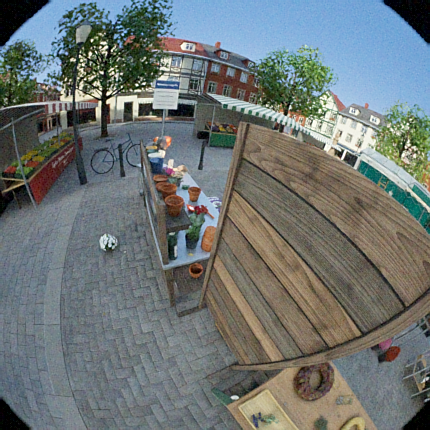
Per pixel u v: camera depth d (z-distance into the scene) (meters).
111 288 1.561
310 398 0.412
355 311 0.262
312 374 0.575
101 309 1.326
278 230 0.493
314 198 0.358
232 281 0.836
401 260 0.165
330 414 0.284
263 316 0.626
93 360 0.859
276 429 0.293
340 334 0.292
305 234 0.401
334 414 0.271
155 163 1.271
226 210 0.749
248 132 0.518
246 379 0.924
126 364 0.966
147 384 0.869
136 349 1.124
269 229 0.530
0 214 1.484
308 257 0.400
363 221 0.248
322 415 0.296
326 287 0.352
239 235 0.703
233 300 0.865
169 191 0.956
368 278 0.239
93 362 0.843
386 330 0.161
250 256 0.655
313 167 0.340
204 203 1.711
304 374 0.548
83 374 0.685
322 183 0.328
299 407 0.399
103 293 1.478
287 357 0.492
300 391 0.469
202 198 1.783
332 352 0.292
